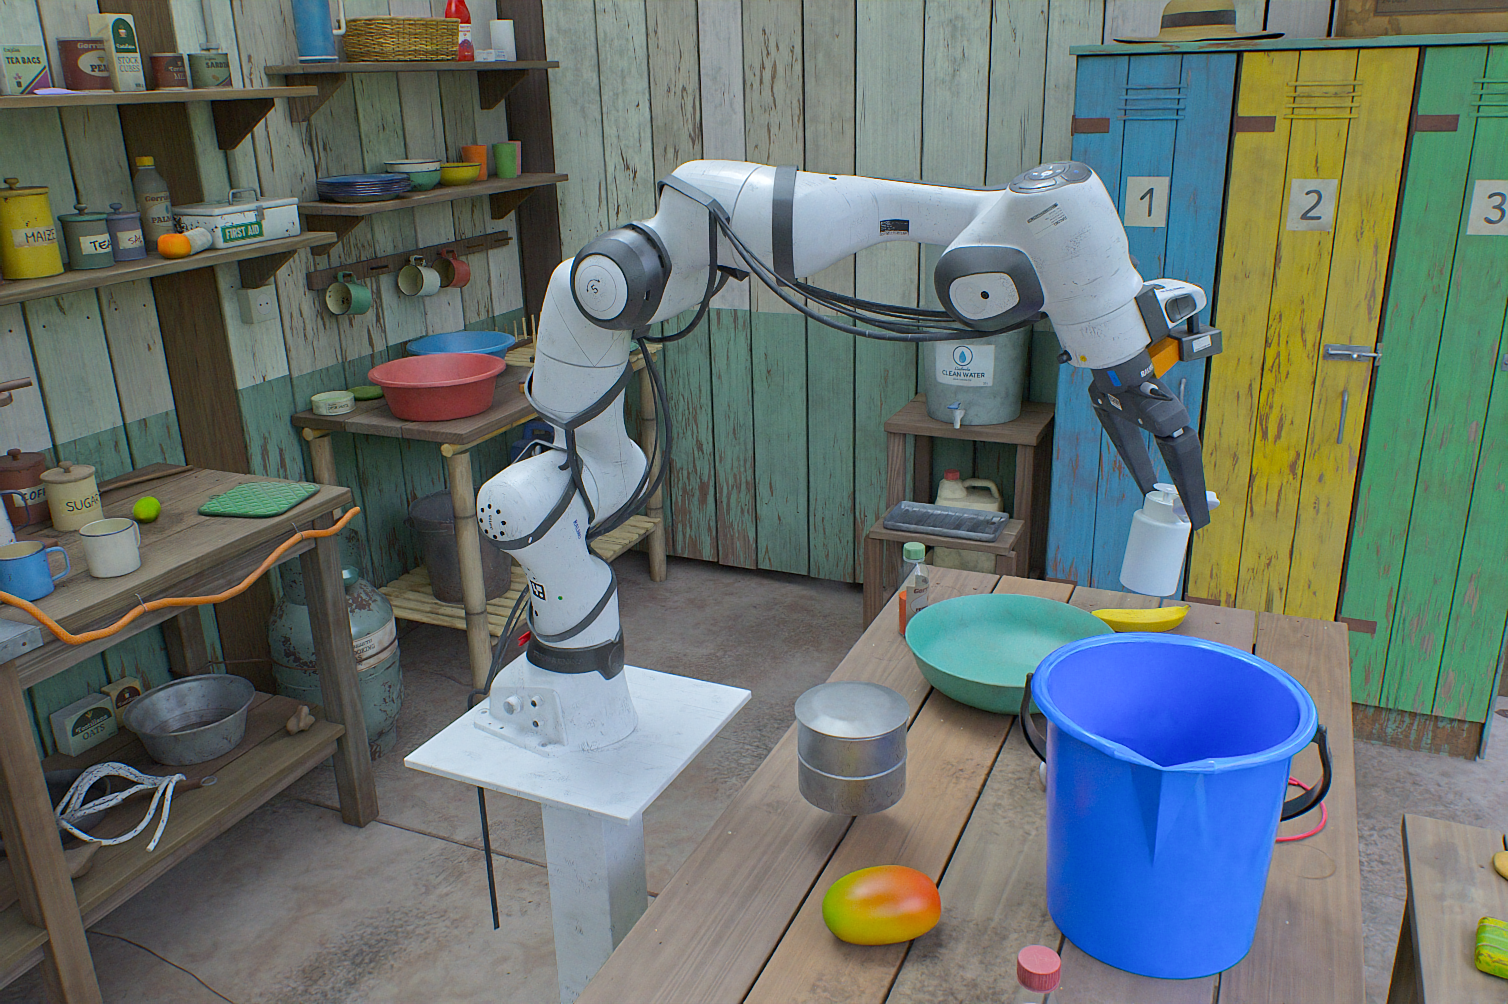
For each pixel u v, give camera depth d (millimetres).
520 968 2315
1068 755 1194
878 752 1367
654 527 3974
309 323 3160
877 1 3269
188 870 2631
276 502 2441
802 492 3844
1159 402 1105
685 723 1634
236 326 2941
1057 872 1264
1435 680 2842
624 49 3608
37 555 2022
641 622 3759
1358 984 1196
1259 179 2654
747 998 1203
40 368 2489
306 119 3017
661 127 3640
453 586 3342
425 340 3509
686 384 3889
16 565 1999
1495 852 1868
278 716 2716
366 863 2638
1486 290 2548
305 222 3108
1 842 2224
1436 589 2777
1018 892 1345
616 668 1579
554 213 3885
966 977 1222
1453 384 2629
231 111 2777
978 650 1866
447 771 1539
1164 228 2765
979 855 1409
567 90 3726
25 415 2469
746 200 1212
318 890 2554
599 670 1560
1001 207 1087
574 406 1415
